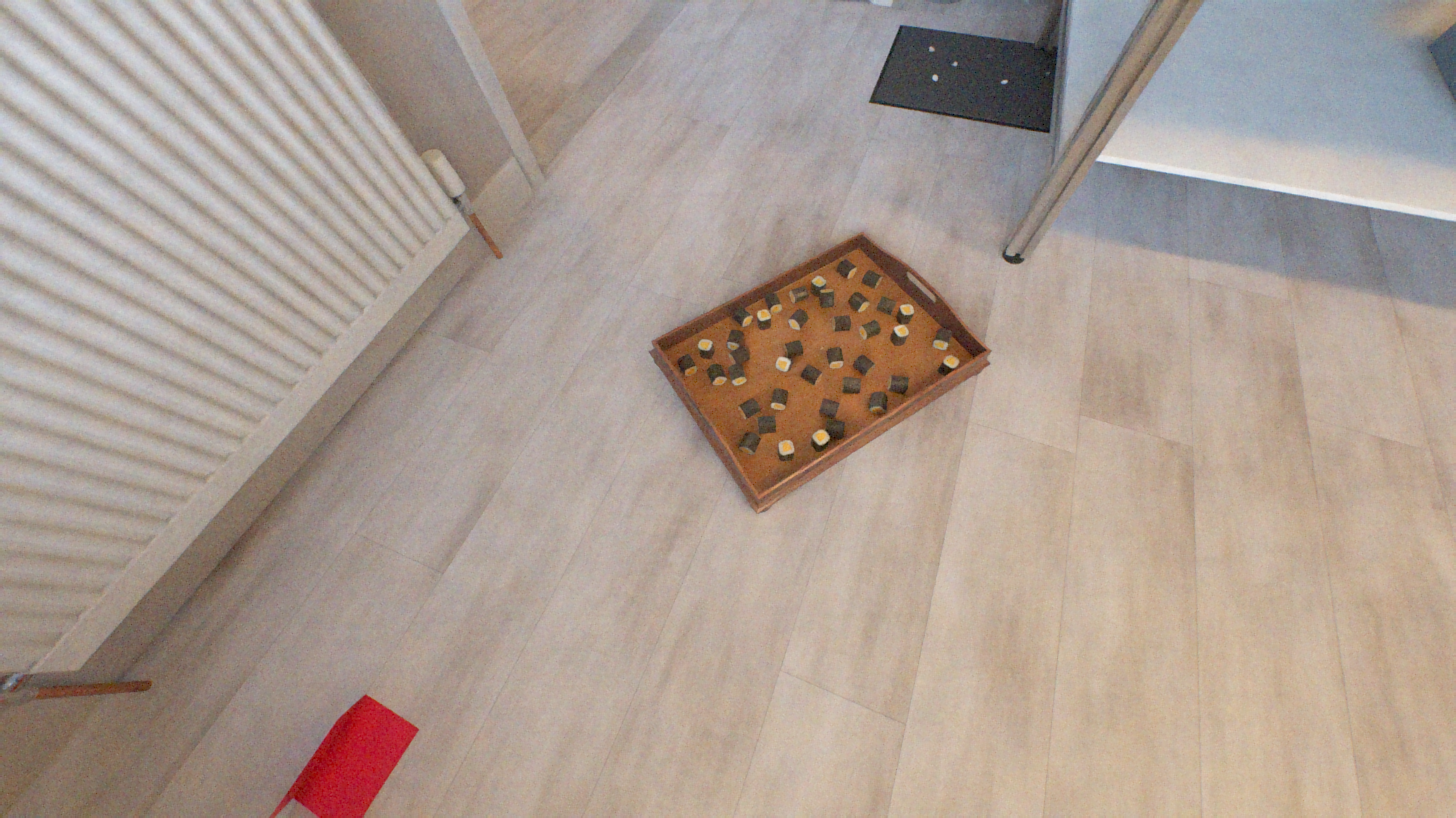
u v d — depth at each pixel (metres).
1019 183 1.160
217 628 0.757
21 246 0.475
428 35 0.862
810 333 0.946
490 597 0.765
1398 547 0.755
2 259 0.470
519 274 1.078
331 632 0.749
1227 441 0.844
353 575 0.788
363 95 0.712
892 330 0.943
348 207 0.744
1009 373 0.921
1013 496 0.812
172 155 0.551
